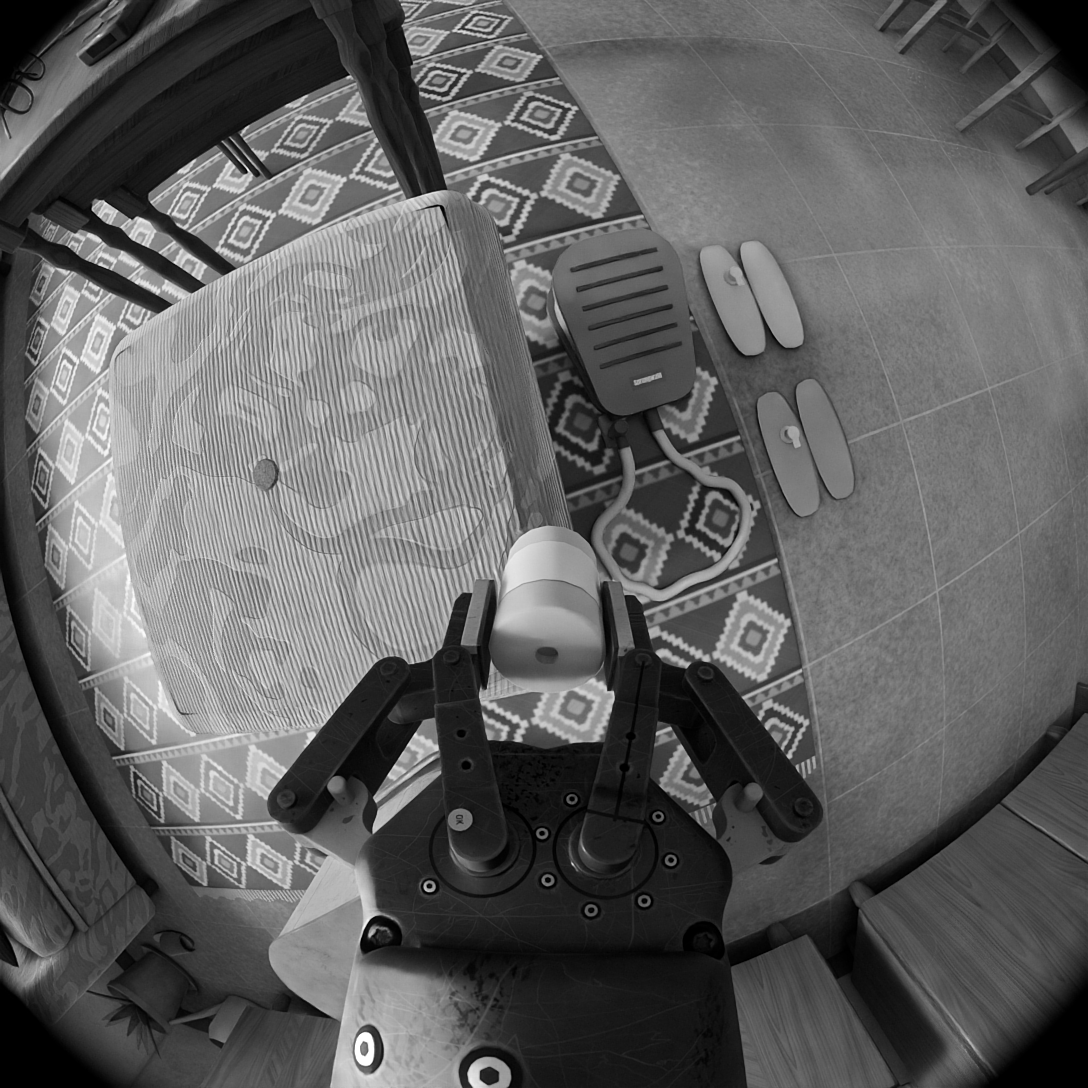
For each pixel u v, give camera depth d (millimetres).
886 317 607
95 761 650
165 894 674
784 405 609
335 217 589
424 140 351
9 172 89
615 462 615
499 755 99
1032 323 603
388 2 185
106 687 633
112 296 588
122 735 640
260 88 203
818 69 568
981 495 625
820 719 645
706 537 621
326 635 262
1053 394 613
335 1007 355
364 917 64
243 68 165
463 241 254
